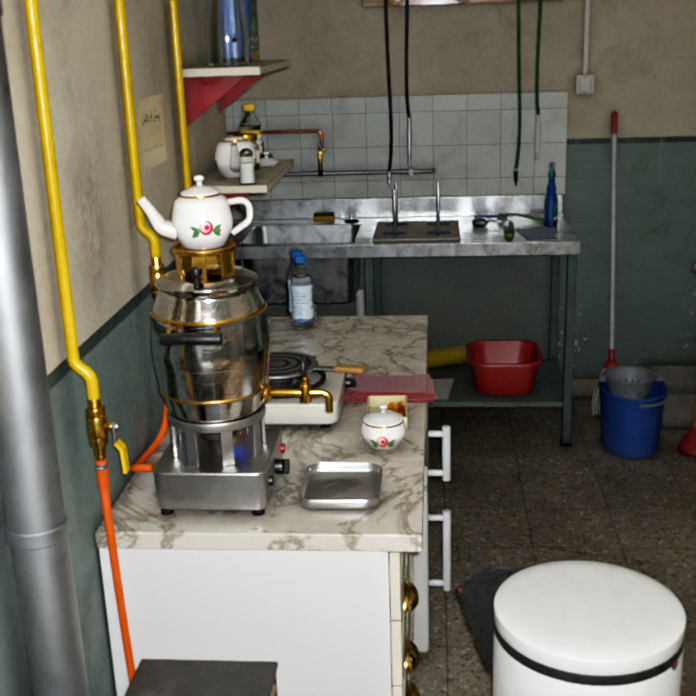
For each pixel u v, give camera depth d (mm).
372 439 2098
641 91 4444
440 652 2938
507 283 4756
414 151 4599
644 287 4708
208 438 1901
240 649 1877
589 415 4650
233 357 1786
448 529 2780
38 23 1512
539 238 4118
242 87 2874
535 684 1792
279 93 4575
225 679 1725
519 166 4581
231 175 2601
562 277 4725
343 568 1807
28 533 1402
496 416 4677
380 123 4573
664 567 3347
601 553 3449
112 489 1930
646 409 4092
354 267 4258
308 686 1890
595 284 4723
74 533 1727
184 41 2506
